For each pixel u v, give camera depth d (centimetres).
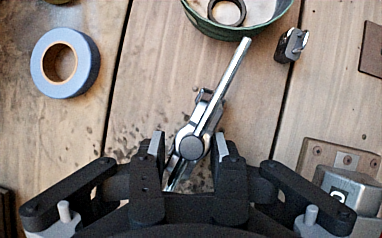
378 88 25.2
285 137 26.3
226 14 24.6
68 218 10.8
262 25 18.2
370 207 20.2
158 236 5.8
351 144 26.1
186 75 25.8
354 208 20.3
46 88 24.0
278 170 14.0
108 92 26.4
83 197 12.2
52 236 9.9
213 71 25.7
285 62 23.9
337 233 10.2
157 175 12.3
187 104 26.2
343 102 25.6
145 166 14.1
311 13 24.5
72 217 11.1
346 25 24.5
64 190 11.6
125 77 26.0
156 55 25.7
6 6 25.3
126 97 26.3
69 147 27.2
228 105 26.1
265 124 26.2
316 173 24.1
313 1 24.3
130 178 11.9
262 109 26.0
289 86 25.8
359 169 24.4
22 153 27.6
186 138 16.3
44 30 25.6
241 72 25.6
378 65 24.3
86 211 12.5
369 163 24.3
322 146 24.3
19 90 26.6
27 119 27.0
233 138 26.5
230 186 11.6
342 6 24.2
